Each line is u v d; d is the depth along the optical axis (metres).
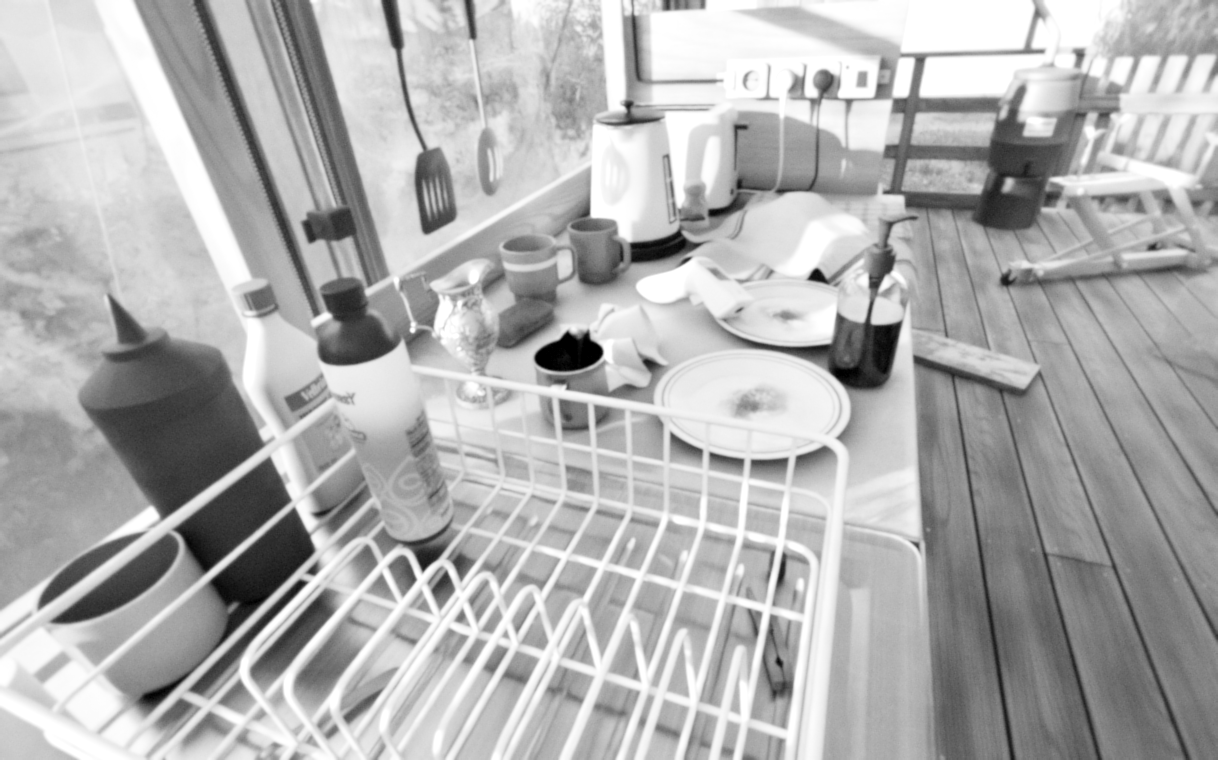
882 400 0.627
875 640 0.394
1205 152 6.457
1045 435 1.872
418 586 0.335
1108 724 1.141
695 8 1.787
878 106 1.175
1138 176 2.564
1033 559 1.474
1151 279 2.782
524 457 0.573
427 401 0.672
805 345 0.701
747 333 0.735
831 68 1.138
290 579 0.438
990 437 1.877
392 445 0.405
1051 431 1.887
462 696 0.280
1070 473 1.723
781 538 0.439
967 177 6.175
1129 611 1.356
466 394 0.661
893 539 0.463
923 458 1.811
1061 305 2.609
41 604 0.366
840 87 1.152
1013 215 3.390
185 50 0.462
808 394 0.631
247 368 0.455
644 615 0.427
